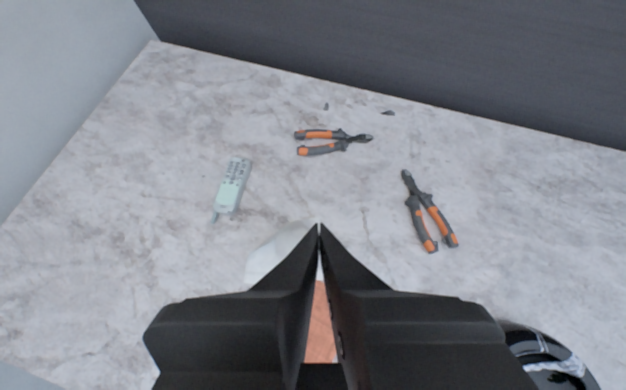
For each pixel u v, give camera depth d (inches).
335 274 3.03
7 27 17.57
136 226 18.58
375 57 22.27
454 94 23.15
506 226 18.58
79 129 21.90
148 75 24.32
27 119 20.12
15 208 19.12
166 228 18.52
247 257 17.72
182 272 17.34
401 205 19.21
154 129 21.90
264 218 18.82
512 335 13.72
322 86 23.79
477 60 19.56
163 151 21.05
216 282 17.09
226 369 2.01
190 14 24.59
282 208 19.12
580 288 16.94
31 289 16.92
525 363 14.30
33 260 17.65
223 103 23.00
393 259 17.67
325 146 20.12
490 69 19.88
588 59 17.03
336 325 3.26
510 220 18.76
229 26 24.38
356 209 19.09
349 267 3.18
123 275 17.26
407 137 21.58
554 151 21.05
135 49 27.10
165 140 21.47
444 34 18.57
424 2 17.08
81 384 14.90
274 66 27.42
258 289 2.76
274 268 3.19
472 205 19.21
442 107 25.04
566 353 13.26
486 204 19.24
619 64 16.71
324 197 19.46
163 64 24.88
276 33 23.35
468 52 19.21
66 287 16.97
